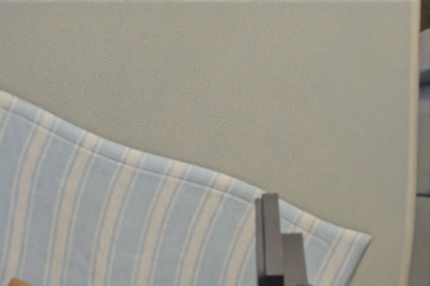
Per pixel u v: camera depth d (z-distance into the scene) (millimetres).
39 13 445
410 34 472
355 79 467
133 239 446
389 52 470
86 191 444
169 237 449
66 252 442
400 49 471
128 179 447
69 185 442
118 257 445
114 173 446
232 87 458
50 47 445
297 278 234
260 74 460
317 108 463
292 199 460
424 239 787
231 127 457
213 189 453
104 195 445
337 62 466
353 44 468
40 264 440
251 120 458
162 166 449
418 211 829
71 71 446
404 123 470
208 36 457
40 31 445
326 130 464
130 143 449
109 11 450
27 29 444
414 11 474
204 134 455
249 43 460
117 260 445
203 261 451
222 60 457
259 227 243
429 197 817
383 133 468
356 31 468
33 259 439
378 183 467
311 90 463
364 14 469
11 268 437
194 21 456
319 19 466
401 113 470
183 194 450
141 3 453
